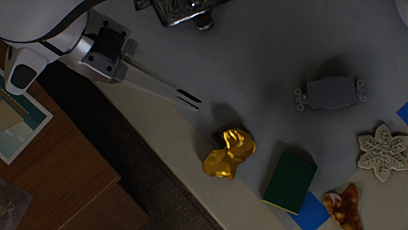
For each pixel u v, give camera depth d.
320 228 1.404
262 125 1.438
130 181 2.185
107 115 2.219
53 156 1.389
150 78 1.459
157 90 1.052
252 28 1.469
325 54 1.457
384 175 1.408
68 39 0.959
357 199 1.406
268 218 1.410
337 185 1.415
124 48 1.030
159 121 1.446
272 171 1.423
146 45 1.470
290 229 1.404
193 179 1.426
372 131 1.430
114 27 1.011
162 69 1.056
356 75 1.449
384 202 1.409
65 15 0.827
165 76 1.059
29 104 1.406
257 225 1.408
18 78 0.990
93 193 1.376
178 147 1.436
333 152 1.426
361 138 1.419
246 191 1.419
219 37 1.468
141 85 1.039
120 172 2.190
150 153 2.197
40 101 1.407
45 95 1.409
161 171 2.187
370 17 1.467
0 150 1.393
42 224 1.369
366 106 1.438
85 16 0.982
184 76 1.458
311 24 1.468
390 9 1.468
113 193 1.519
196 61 1.462
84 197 1.375
